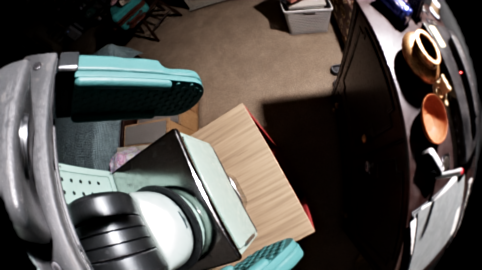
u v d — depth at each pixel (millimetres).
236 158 570
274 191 521
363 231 698
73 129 1237
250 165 554
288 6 1294
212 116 1624
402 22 360
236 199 440
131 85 79
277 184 523
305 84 1470
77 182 281
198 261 298
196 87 109
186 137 390
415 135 331
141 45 2108
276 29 1644
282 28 1630
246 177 550
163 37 2018
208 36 1829
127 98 87
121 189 375
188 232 270
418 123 332
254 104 1549
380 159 578
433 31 268
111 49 1297
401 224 349
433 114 306
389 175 492
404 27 379
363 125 757
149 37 2099
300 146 1388
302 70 1500
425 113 319
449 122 282
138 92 89
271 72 1567
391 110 456
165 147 362
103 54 1305
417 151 321
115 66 74
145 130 1272
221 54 1735
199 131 619
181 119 1387
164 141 366
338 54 1440
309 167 1338
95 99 75
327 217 1217
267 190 526
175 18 2047
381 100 531
